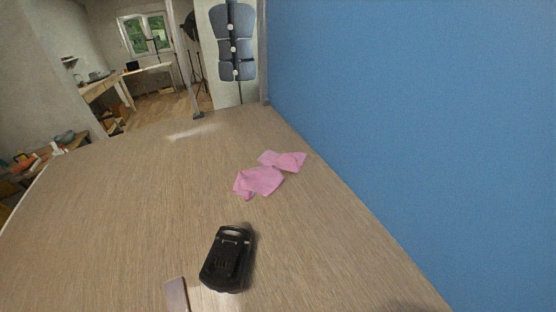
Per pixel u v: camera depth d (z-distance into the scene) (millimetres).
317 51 397
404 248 305
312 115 520
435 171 218
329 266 290
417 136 234
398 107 252
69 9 1232
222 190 420
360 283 263
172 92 3492
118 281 216
